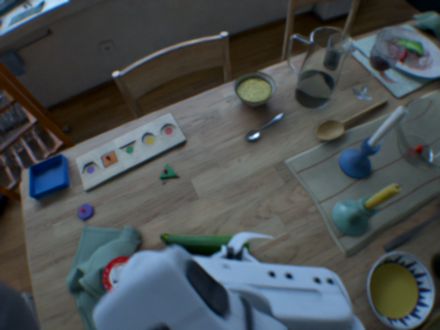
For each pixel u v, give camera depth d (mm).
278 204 577
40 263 544
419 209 548
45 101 1676
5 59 1246
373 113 676
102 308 119
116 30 1507
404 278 458
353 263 509
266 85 685
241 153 643
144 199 603
